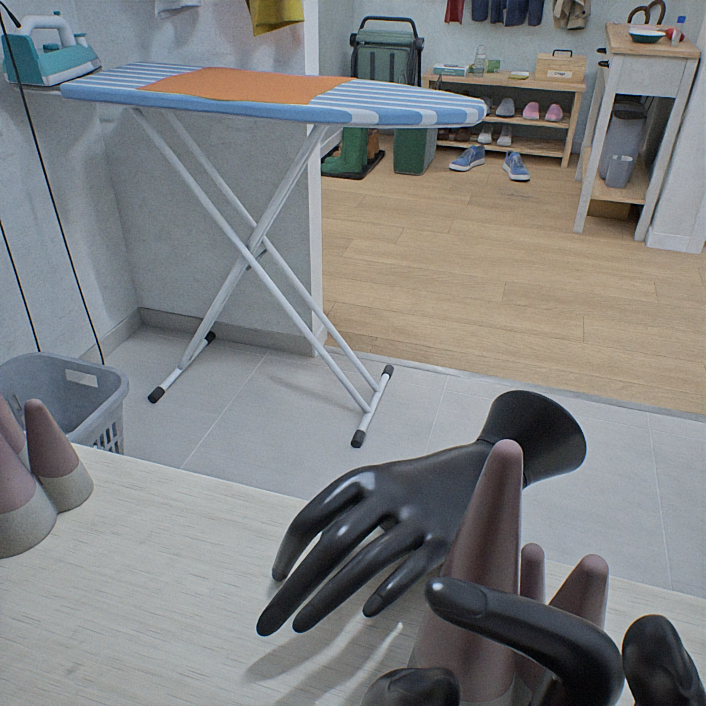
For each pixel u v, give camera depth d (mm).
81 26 1678
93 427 1424
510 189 3421
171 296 2107
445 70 3656
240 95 1329
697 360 2081
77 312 1877
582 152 3469
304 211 1785
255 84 1423
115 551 331
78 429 1390
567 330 2223
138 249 2038
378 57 3763
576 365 2045
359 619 301
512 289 2470
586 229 2980
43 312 1741
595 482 1612
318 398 1879
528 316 2299
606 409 1859
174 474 378
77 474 352
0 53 1458
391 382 1952
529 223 3029
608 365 2048
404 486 305
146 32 1635
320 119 1258
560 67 3531
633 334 2208
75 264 1831
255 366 2010
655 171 2698
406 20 3704
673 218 2734
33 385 1652
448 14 3736
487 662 222
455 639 220
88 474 365
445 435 1752
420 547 279
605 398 1899
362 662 284
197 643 290
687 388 1952
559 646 135
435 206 3193
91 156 1815
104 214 1916
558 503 1551
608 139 2900
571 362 2058
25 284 1659
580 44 3681
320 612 254
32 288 1686
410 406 1855
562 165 3740
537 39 3731
